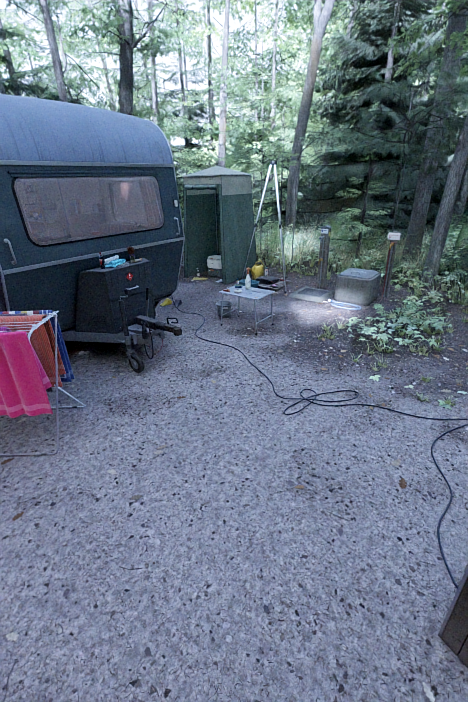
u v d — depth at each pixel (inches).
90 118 124.49
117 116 135.38
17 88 422.97
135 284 138.45
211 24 787.90
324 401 117.71
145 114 321.86
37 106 112.30
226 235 241.70
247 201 252.69
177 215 159.44
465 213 445.60
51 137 112.55
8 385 90.63
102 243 132.54
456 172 210.31
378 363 140.04
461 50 211.60
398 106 387.49
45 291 122.77
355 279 202.33
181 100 815.79
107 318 135.08
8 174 104.86
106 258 135.88
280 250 352.99
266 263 307.41
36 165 110.43
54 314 96.88
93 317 136.04
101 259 128.26
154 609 61.76
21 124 106.34
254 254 272.88
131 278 136.20
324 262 226.79
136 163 137.98
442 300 190.63
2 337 84.89
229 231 243.35
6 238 107.18
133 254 137.59
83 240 126.25
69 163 117.90
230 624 59.37
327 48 404.49
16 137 105.01
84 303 133.99
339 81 411.85
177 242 162.90
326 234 219.26
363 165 442.80
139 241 145.52
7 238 107.39
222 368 140.82
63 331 140.73
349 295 208.03
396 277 260.29
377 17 338.90
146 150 141.06
